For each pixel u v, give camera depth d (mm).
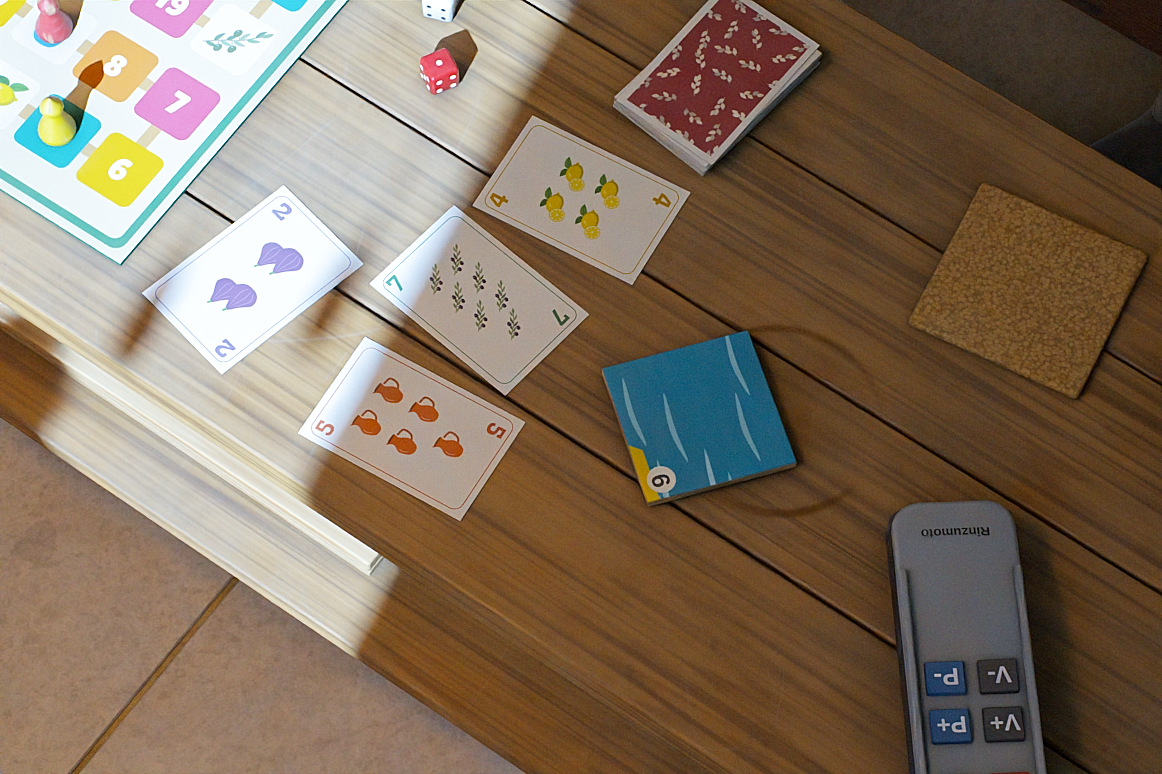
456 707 1729
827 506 1500
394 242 1561
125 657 1919
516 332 1539
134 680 1913
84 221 1560
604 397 1524
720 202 1575
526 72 1607
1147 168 2002
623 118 1596
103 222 1560
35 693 1908
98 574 1944
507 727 1724
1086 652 1469
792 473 1508
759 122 1596
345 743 1897
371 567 1755
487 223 1567
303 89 1600
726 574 1484
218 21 1614
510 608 1474
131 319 1539
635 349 1537
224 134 1584
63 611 1932
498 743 1720
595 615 1473
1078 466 1512
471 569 1483
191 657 1920
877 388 1529
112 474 1788
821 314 1547
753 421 1512
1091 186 1582
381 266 1555
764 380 1522
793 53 1603
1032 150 1591
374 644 1744
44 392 1811
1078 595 1482
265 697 1909
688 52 1602
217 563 1778
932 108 1601
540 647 1470
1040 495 1505
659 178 1580
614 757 1717
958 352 1539
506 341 1537
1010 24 2137
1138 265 1557
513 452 1510
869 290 1553
